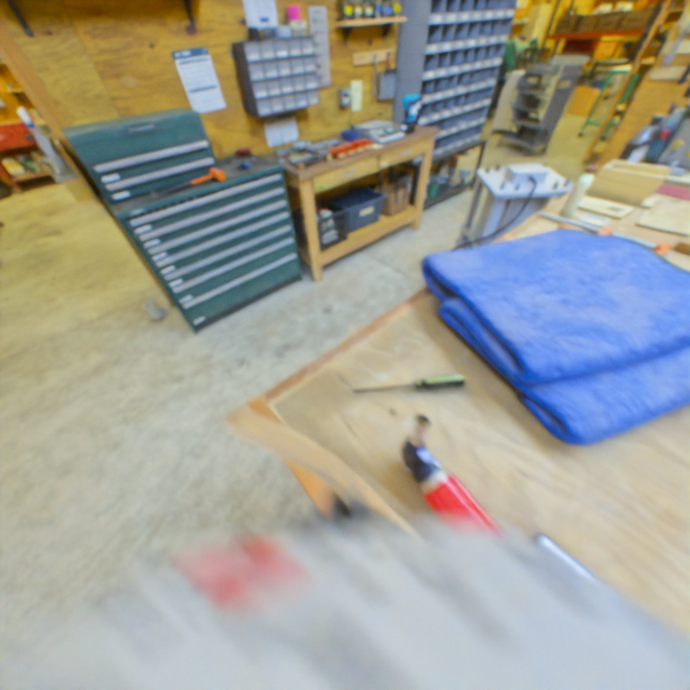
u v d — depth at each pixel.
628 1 9.340
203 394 1.778
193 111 1.540
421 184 2.693
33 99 1.373
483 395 0.599
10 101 4.606
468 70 2.628
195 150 1.620
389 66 2.362
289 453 0.127
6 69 4.421
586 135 5.007
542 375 0.486
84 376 1.946
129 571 1.190
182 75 1.650
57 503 1.394
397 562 0.053
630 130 2.670
